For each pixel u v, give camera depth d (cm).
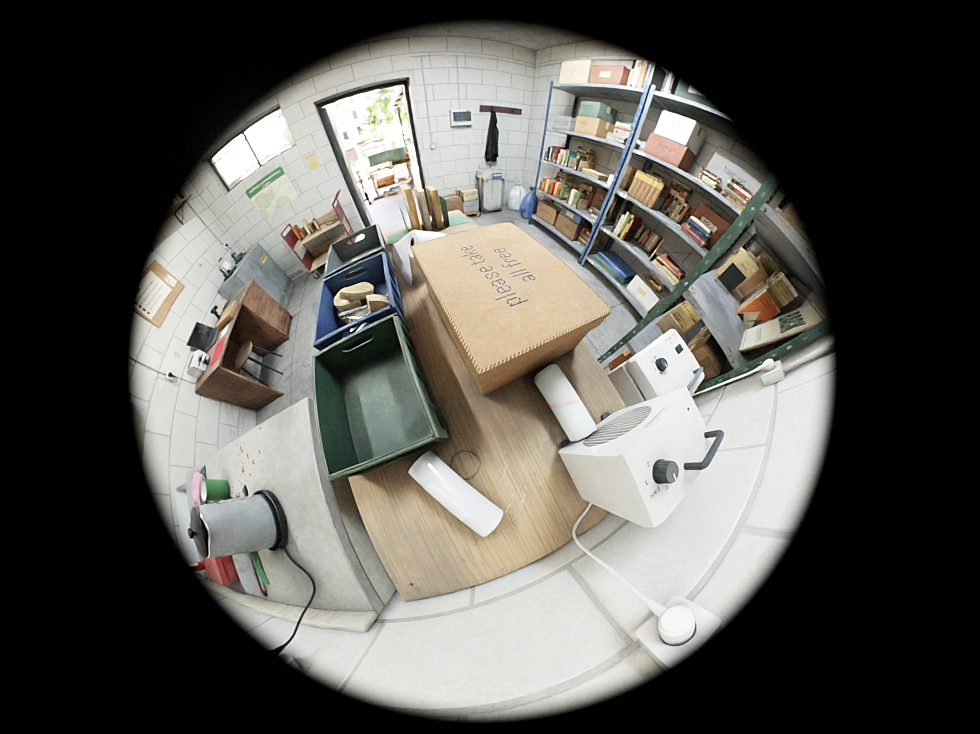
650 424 19.1
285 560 19.7
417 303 55.0
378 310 39.0
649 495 14.6
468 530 31.4
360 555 27.6
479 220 238.9
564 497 33.7
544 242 212.6
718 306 41.9
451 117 111.6
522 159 195.6
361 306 50.3
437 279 34.9
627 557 18.0
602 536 27.2
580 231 178.5
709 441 15.9
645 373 41.9
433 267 36.6
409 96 77.9
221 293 85.2
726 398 33.0
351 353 40.6
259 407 119.1
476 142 156.3
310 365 142.1
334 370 41.5
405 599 23.0
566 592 17.6
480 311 31.2
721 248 24.6
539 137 146.9
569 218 174.5
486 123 131.6
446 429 38.3
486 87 81.3
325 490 30.8
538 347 28.9
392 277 53.0
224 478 25.0
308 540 23.9
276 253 156.0
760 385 20.8
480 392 42.1
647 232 115.9
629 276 151.5
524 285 34.0
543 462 37.1
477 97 93.7
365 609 18.1
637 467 16.1
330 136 83.3
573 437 34.6
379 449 37.0
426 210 64.9
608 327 155.9
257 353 137.9
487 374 28.5
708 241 66.5
